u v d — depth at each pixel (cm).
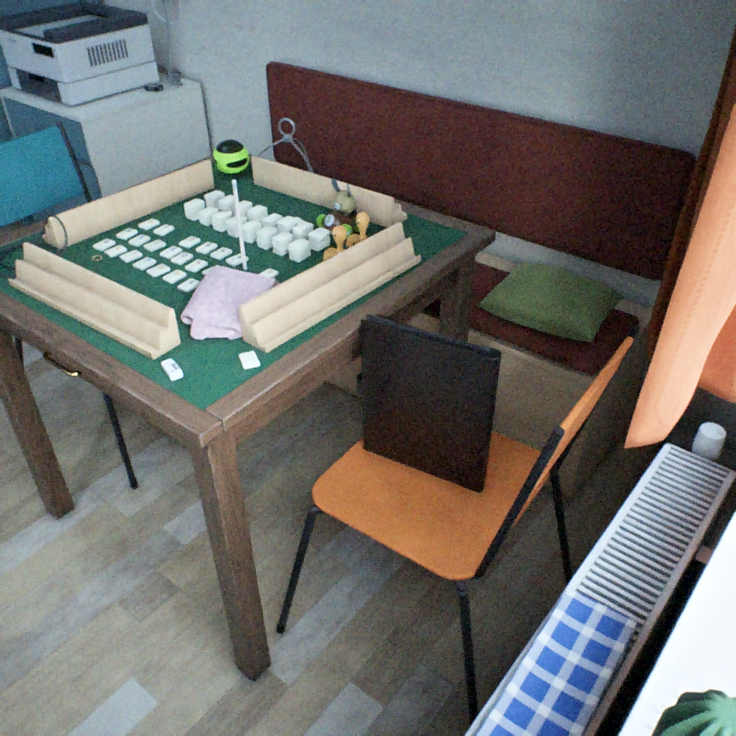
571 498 198.0
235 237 160.9
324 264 136.0
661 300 82.2
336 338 128.5
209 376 120.5
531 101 192.3
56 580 178.9
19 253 155.7
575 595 83.7
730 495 199.4
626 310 196.9
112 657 162.2
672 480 101.6
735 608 61.2
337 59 225.5
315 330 131.1
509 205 204.5
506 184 202.1
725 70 67.2
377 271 144.2
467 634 127.8
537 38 183.2
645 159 174.7
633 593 86.8
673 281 80.5
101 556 184.7
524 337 180.7
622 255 190.5
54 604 173.4
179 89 262.0
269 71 237.7
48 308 137.9
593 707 73.0
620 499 198.6
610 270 201.7
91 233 161.2
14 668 160.3
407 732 148.3
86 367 123.0
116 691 155.9
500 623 168.3
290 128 243.6
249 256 153.8
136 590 176.4
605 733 89.1
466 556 127.8
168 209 172.9
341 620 169.3
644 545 92.1
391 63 213.9
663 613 89.4
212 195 170.6
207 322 130.1
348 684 156.7
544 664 77.4
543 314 176.2
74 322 134.0
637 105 175.8
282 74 234.6
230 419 112.5
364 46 216.9
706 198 62.2
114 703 153.7
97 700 154.3
